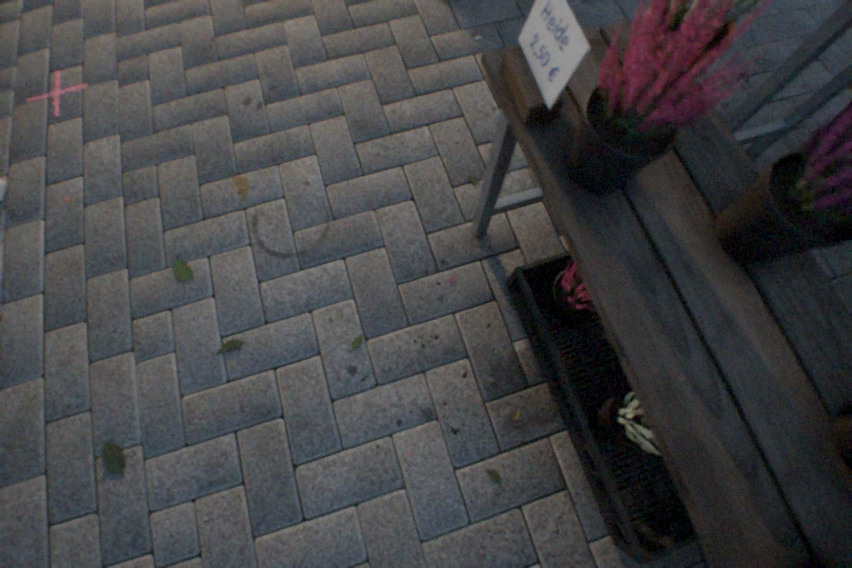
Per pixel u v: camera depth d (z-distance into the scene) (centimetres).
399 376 85.5
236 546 74.8
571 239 47.0
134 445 80.9
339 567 73.8
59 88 111.5
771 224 38.7
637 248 46.5
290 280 92.4
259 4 122.0
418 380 85.3
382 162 103.0
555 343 86.9
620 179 44.5
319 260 94.0
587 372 84.8
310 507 77.1
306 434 81.5
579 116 52.7
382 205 99.1
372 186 100.7
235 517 76.5
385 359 86.6
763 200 38.5
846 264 94.4
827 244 36.4
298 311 90.1
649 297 44.5
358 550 74.7
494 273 93.3
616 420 73.5
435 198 99.6
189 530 75.5
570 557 74.5
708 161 50.5
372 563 74.2
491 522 76.5
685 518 73.0
